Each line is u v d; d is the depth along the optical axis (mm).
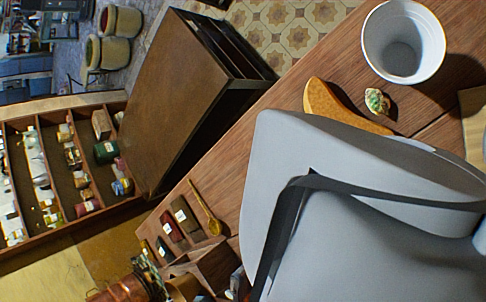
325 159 55
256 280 62
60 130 1528
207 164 489
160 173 1350
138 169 1527
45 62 4790
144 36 1879
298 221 59
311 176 55
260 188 90
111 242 1427
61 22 2897
